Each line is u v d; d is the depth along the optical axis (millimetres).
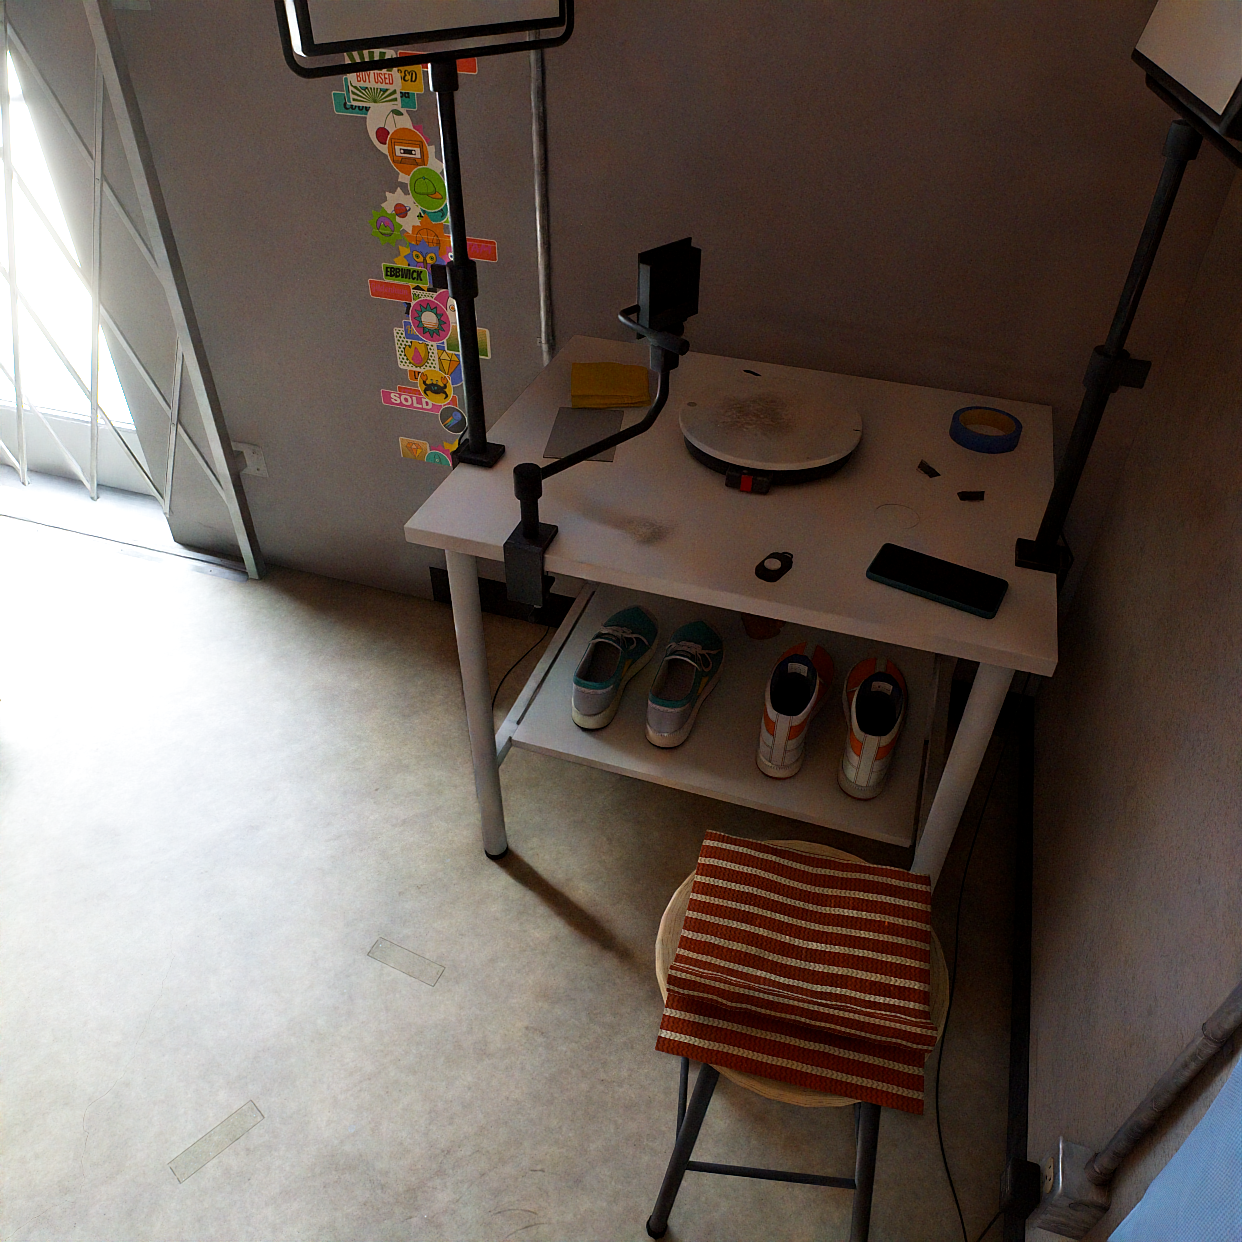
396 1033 1475
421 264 1747
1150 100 1256
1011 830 1778
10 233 1927
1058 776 1557
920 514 1277
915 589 1139
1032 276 1436
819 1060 945
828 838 1762
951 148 1367
